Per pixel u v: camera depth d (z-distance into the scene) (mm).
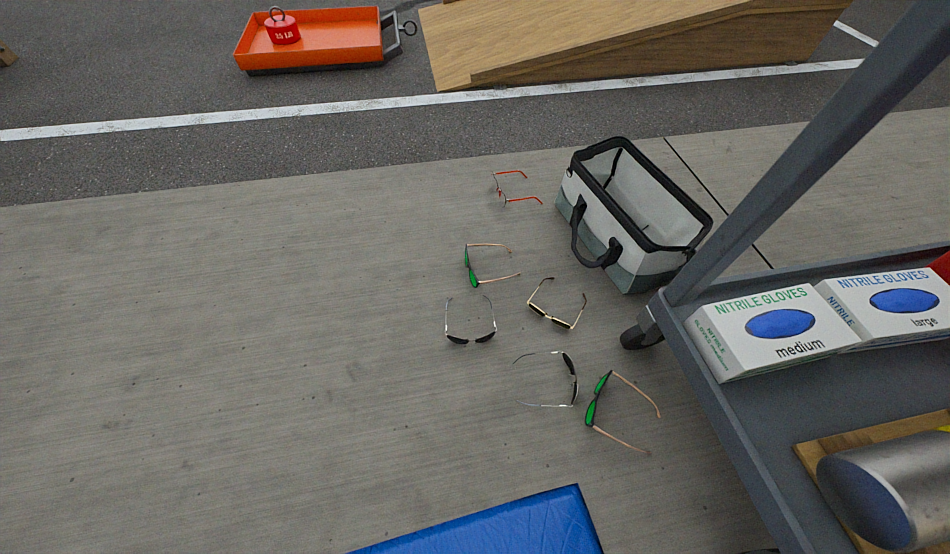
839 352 672
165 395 811
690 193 1242
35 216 1128
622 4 1796
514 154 1355
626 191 1120
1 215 1128
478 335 911
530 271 1033
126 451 743
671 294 683
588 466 741
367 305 958
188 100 1540
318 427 776
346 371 851
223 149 1344
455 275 1020
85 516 677
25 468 722
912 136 1470
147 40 1876
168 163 1291
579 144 1399
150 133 1396
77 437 757
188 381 830
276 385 828
